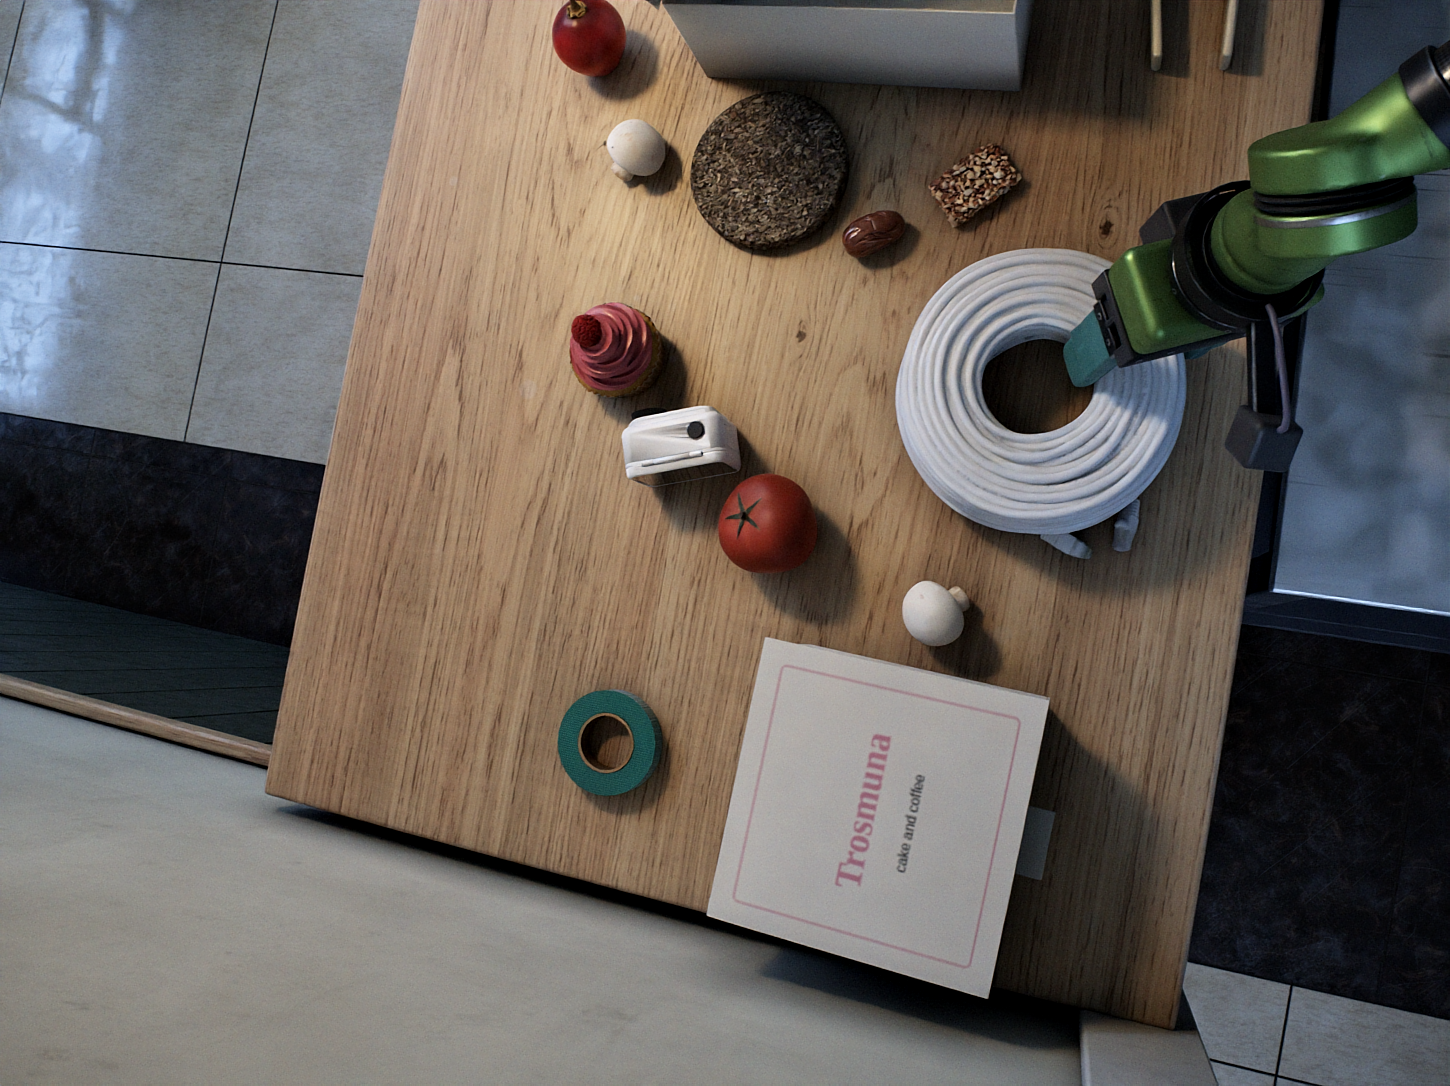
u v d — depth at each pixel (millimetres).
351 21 2047
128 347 2112
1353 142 436
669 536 801
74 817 765
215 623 1993
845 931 658
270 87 2083
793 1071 563
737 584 783
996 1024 683
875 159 787
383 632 856
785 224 786
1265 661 1517
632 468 760
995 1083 590
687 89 833
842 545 766
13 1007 478
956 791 649
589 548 817
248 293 2047
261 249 2049
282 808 894
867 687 669
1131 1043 644
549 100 864
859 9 696
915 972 644
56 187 2206
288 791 865
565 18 800
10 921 569
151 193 2136
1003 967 709
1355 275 785
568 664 812
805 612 768
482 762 823
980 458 688
